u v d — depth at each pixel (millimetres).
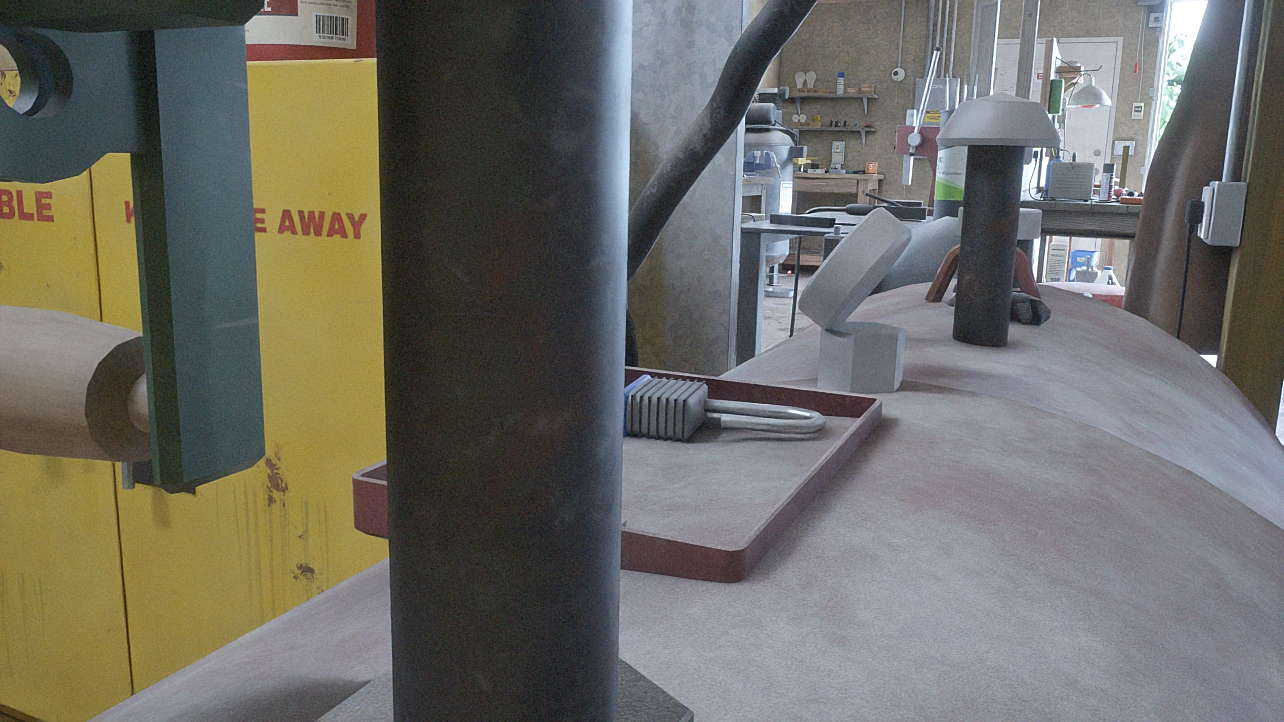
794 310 3110
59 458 1431
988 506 417
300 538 1255
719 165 1487
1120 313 1122
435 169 150
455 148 148
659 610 303
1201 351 1723
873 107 8945
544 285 153
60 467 1433
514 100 147
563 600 165
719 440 505
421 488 161
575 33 149
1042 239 6205
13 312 225
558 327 156
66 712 1528
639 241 701
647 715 189
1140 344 956
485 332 153
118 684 1453
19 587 1524
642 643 281
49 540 1473
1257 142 1556
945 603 322
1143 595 370
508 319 153
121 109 170
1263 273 1582
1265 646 370
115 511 1392
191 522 1335
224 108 198
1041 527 407
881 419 531
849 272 569
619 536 179
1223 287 1701
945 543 369
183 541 1348
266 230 1193
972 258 760
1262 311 1591
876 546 360
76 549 1449
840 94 8840
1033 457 499
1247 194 1573
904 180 3465
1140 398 712
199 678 316
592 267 158
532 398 156
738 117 679
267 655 320
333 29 1425
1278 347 1590
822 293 581
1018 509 421
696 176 689
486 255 150
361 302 1152
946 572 345
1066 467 495
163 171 187
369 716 186
